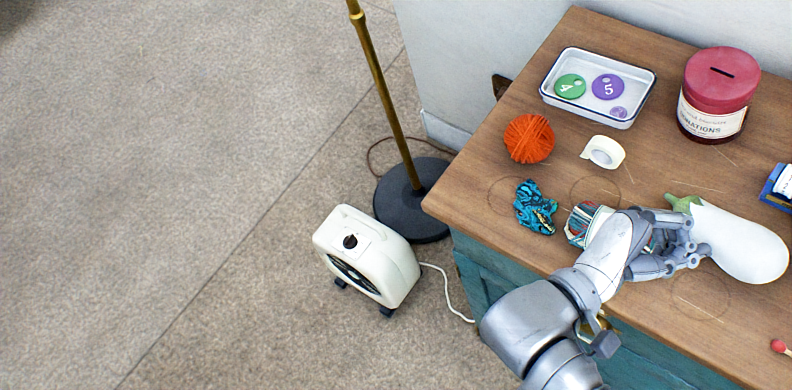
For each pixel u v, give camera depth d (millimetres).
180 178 2359
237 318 2087
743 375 1032
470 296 1575
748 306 1074
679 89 1265
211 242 2223
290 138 2357
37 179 2459
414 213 2107
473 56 1779
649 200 1178
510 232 1194
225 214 2262
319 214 2201
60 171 2459
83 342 2140
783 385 1018
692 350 1059
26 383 2111
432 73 1962
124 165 2424
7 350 2173
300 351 2005
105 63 2661
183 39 2651
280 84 2472
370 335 1990
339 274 2019
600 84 1287
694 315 1081
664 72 1287
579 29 1365
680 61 1292
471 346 1925
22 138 2557
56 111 2590
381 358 1954
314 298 2072
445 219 1234
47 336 2171
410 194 2121
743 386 1043
